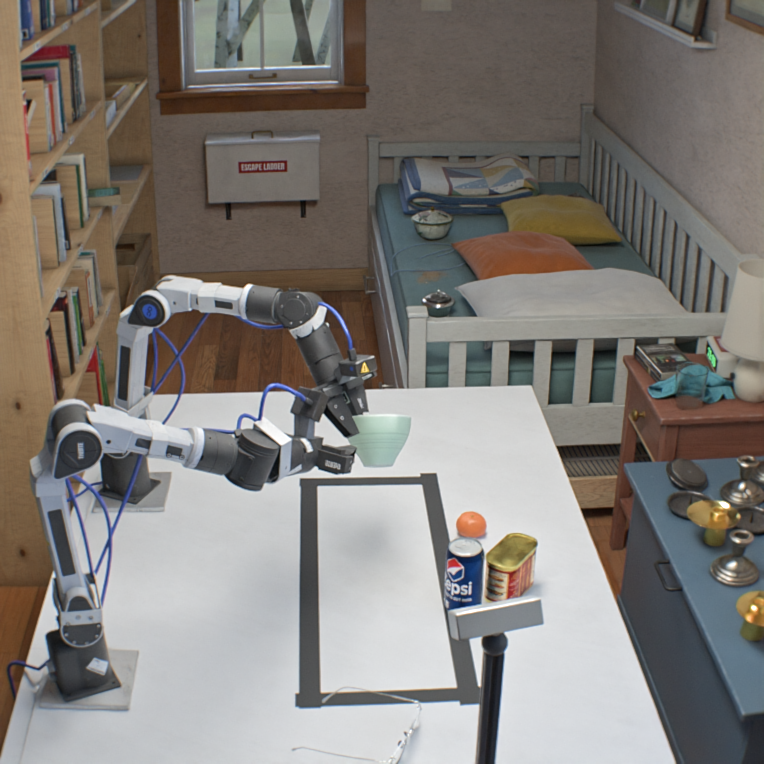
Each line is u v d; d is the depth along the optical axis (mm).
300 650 1725
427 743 1536
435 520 2063
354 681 1659
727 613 2156
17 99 2497
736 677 1977
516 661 1699
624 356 3021
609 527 3363
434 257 3949
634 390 2982
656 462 2706
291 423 2403
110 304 3739
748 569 2246
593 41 4707
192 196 4892
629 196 4176
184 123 4751
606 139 4438
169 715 1580
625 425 3080
